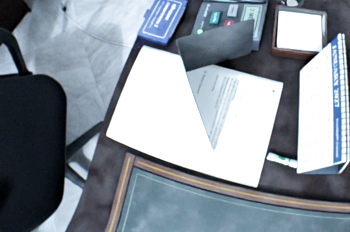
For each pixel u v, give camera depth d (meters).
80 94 1.252
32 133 0.680
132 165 0.457
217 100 0.553
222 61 0.594
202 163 0.489
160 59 0.583
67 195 0.996
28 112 0.705
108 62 1.361
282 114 0.552
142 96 0.539
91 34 1.423
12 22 1.324
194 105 0.543
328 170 0.501
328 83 0.471
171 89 0.554
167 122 0.520
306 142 0.492
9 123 0.682
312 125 0.488
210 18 0.614
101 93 1.274
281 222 0.433
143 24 0.603
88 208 0.409
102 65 1.348
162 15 0.618
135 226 0.396
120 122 0.507
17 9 1.338
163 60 0.583
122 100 0.530
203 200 0.441
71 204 0.980
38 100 0.729
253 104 0.556
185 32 0.621
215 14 0.613
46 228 0.930
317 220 0.438
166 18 0.615
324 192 0.480
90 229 0.393
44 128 0.701
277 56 0.613
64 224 0.941
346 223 0.435
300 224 0.433
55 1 1.520
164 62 0.581
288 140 0.527
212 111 0.541
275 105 0.559
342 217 0.442
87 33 1.430
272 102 0.562
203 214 0.428
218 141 0.513
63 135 0.742
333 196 0.477
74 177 0.942
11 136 0.667
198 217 0.424
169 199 0.433
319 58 0.524
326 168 0.503
